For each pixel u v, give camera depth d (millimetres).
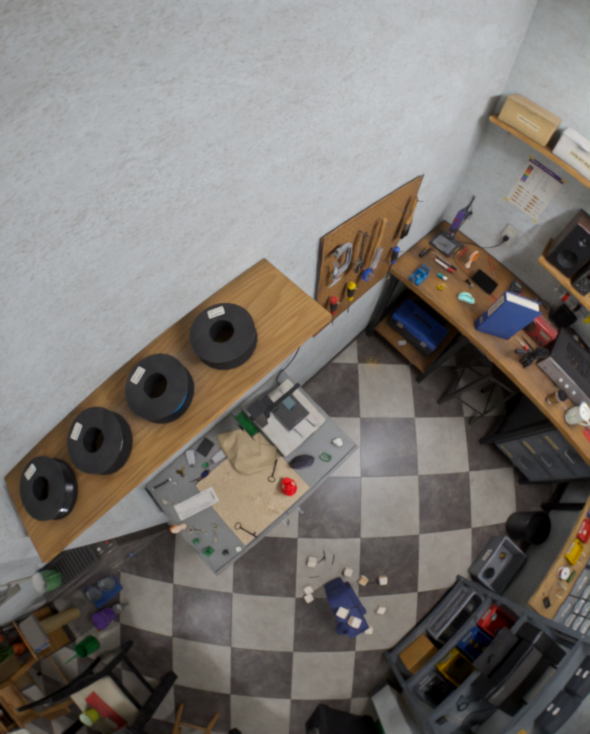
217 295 690
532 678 653
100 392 596
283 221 683
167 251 504
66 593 1020
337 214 829
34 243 306
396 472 1980
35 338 400
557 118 775
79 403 588
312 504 1907
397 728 883
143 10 183
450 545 1751
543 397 1261
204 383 605
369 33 380
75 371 521
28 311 361
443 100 709
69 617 1362
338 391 2224
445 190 1363
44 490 499
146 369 571
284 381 1474
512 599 1344
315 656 1465
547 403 1247
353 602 1359
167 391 553
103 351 549
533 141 851
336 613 1317
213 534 1189
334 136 567
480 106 896
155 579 1673
